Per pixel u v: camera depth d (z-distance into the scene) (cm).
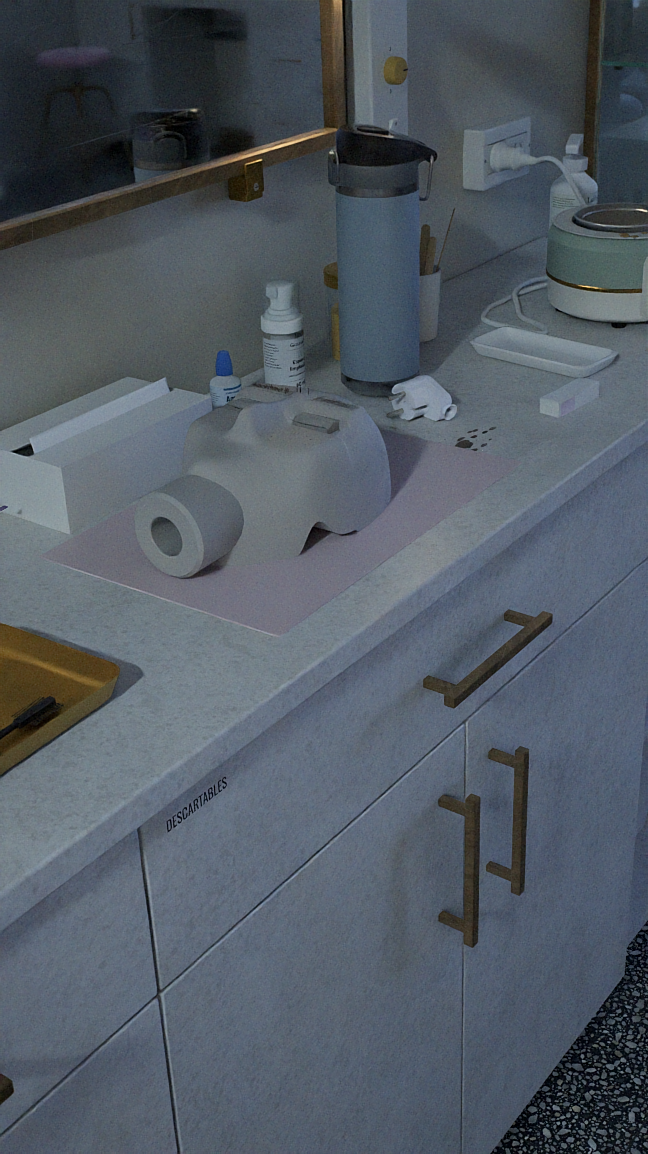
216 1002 99.9
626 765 156.9
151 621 103.0
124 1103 93.8
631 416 134.5
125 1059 92.6
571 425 133.1
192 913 94.6
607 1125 167.0
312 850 105.5
